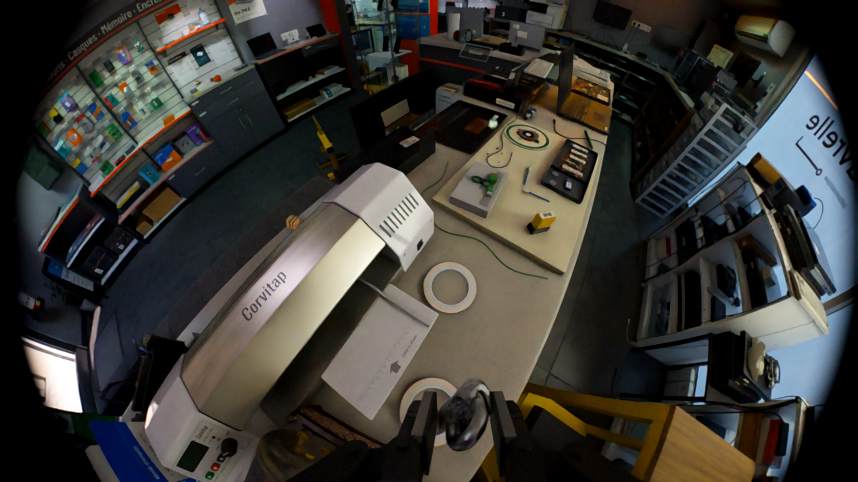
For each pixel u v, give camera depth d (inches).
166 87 47.74
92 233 36.37
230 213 66.19
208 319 14.18
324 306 10.30
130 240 52.90
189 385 6.55
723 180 32.50
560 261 16.62
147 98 42.51
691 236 45.53
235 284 16.04
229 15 51.64
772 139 25.67
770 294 16.63
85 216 36.06
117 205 44.53
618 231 61.66
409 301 13.43
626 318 46.71
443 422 3.56
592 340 44.48
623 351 42.40
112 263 47.08
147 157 53.17
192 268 53.85
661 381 37.25
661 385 36.74
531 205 19.86
